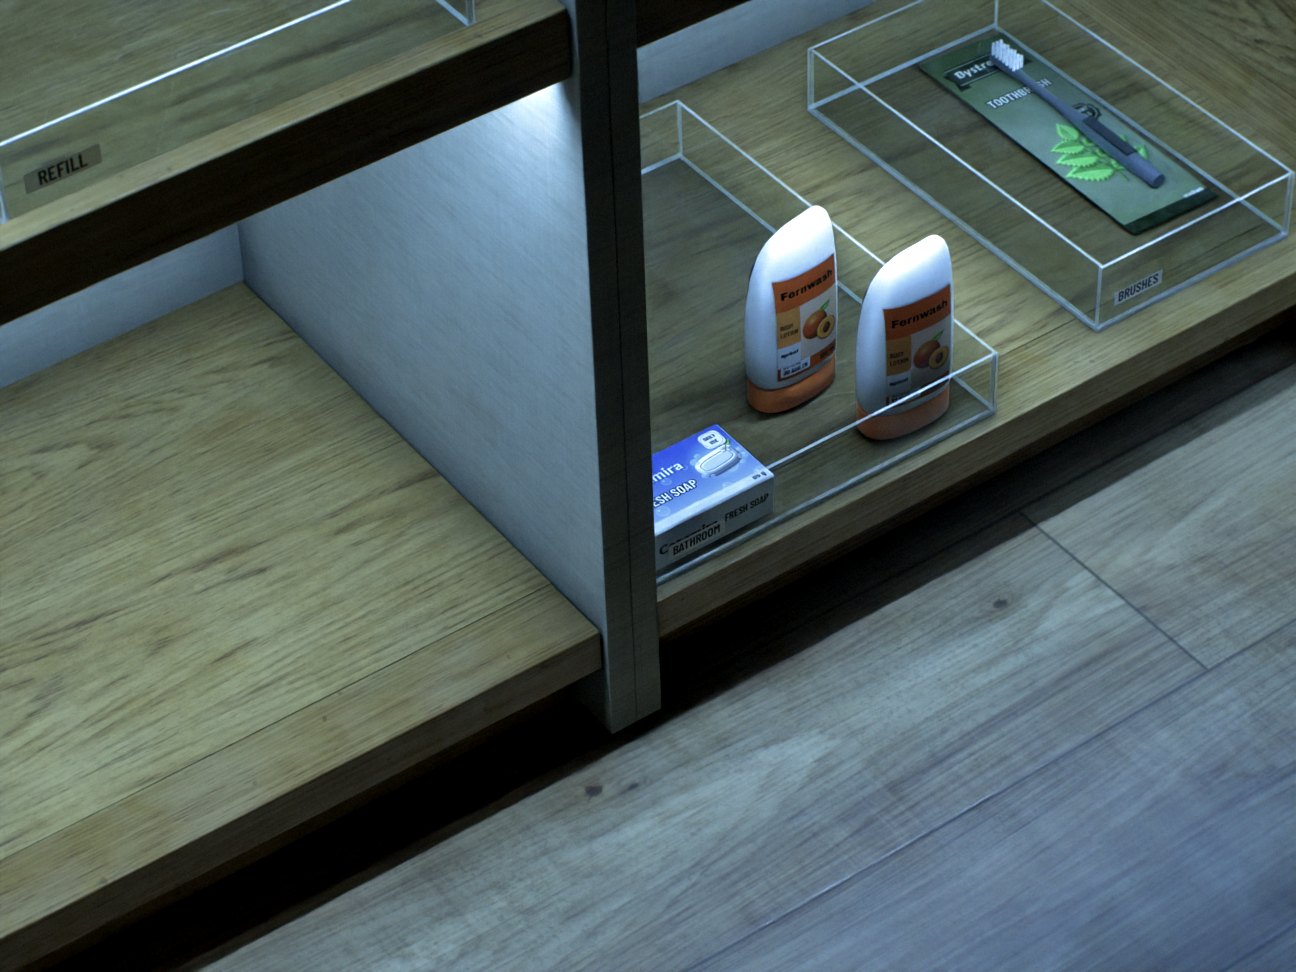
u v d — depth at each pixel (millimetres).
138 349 2159
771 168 2279
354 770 1897
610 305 1803
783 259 2018
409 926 1923
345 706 1920
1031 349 2132
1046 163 2266
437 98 1651
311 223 2071
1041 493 2175
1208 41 2376
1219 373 2257
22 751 1901
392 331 2035
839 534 2044
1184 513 2157
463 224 1885
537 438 1923
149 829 1854
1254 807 1969
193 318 2181
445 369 1992
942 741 2017
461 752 2002
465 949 1910
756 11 2355
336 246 2053
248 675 1940
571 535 1940
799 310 2041
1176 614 2090
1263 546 2132
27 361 2137
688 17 1723
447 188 1883
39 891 1823
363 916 1930
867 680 2057
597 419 1848
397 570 2001
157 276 2163
